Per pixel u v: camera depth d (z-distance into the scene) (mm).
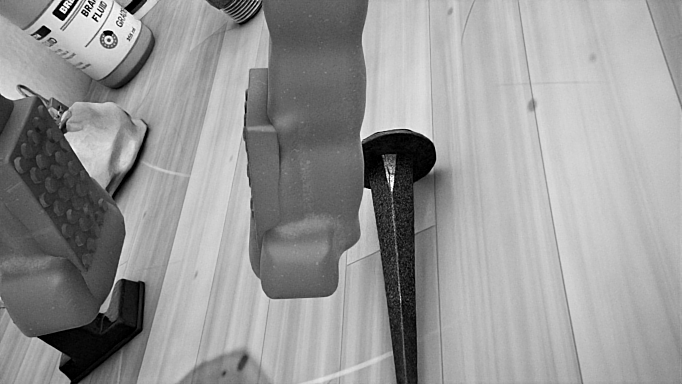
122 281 404
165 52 607
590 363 204
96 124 514
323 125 134
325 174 141
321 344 284
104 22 604
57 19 588
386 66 359
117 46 611
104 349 392
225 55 513
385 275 258
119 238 165
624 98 246
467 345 235
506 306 233
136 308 395
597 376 201
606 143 241
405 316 246
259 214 145
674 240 207
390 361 255
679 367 188
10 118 144
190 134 482
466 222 264
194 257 390
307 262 144
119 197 508
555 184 246
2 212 141
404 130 272
